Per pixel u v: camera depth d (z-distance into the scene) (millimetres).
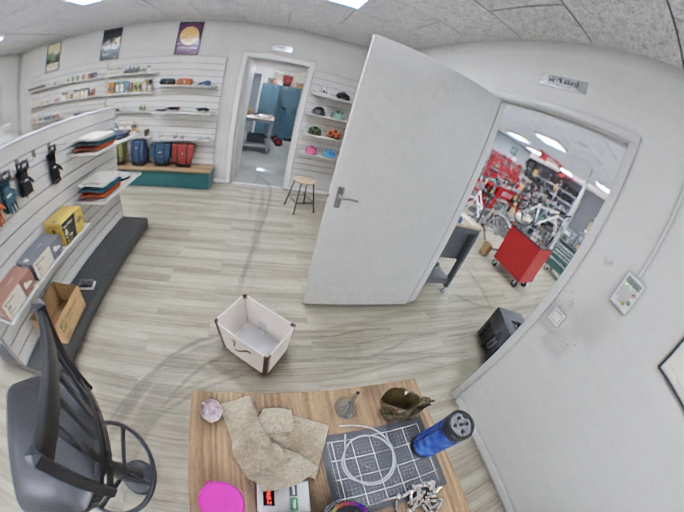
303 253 2755
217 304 1864
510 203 8113
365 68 1155
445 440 422
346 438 517
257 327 1766
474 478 1074
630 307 599
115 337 1284
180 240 2362
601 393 645
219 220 2866
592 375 727
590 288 840
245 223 2958
